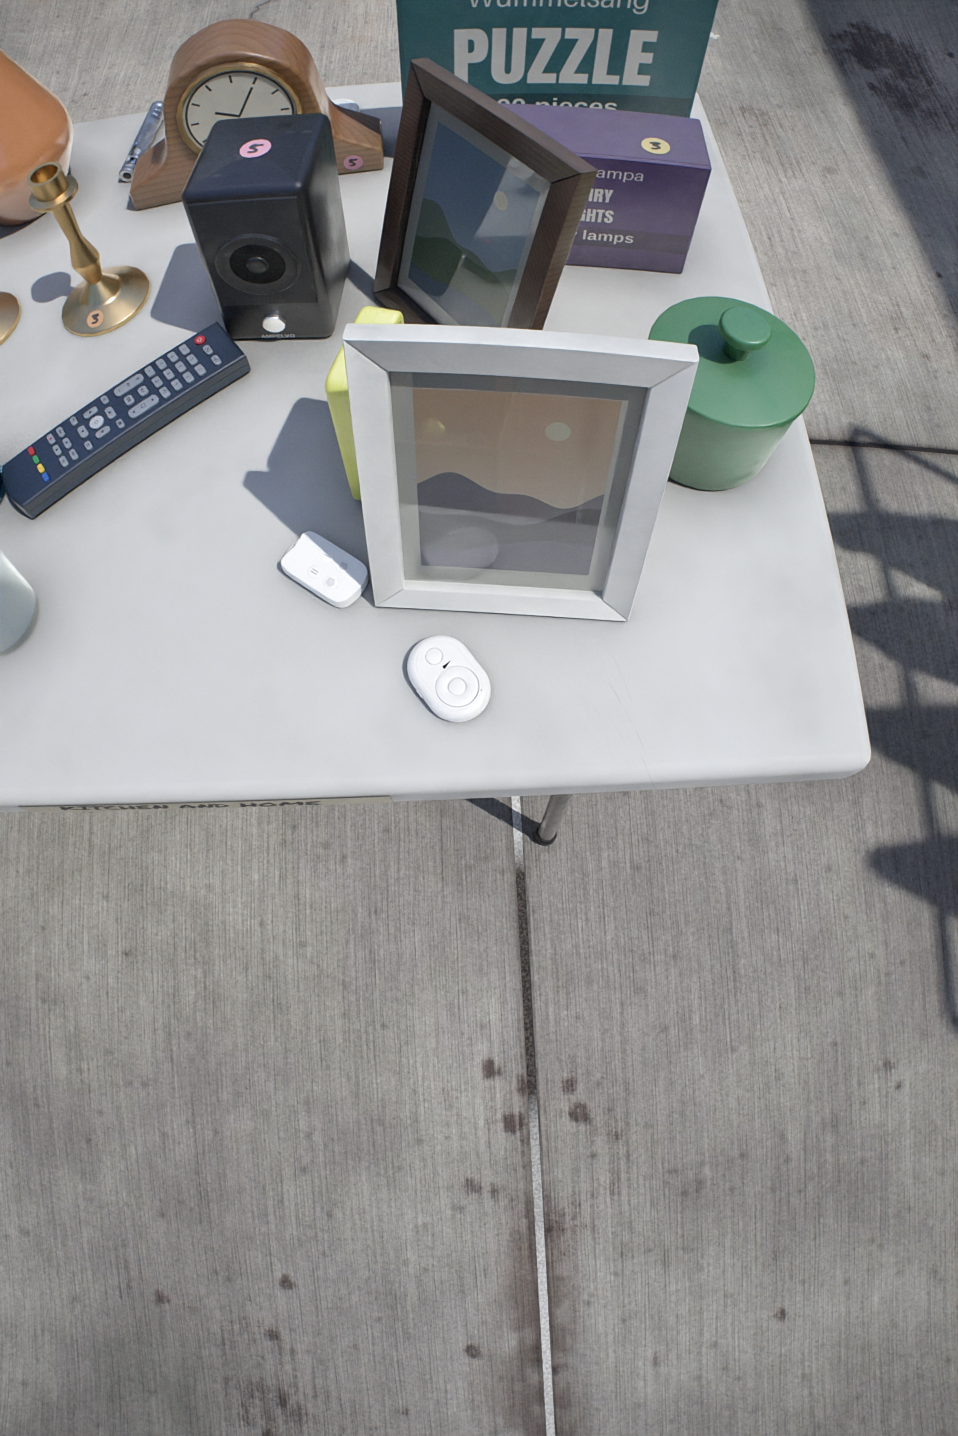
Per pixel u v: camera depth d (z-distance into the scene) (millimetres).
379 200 657
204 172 461
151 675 535
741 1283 1082
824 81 1818
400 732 530
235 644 542
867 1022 1194
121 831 1239
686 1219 1111
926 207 1684
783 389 499
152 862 1228
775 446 544
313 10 1846
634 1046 1180
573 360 371
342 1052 1166
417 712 534
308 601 552
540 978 1204
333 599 540
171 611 547
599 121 535
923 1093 1164
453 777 525
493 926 1222
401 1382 1027
